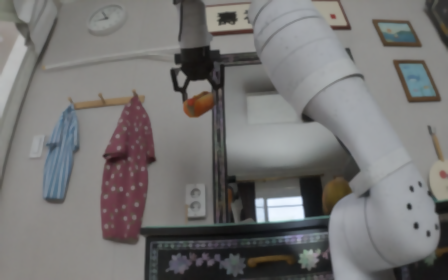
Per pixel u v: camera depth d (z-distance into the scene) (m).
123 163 1.232
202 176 1.239
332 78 0.297
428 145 1.185
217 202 1.129
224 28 1.588
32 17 1.456
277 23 0.330
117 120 1.409
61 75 1.596
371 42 1.482
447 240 0.616
